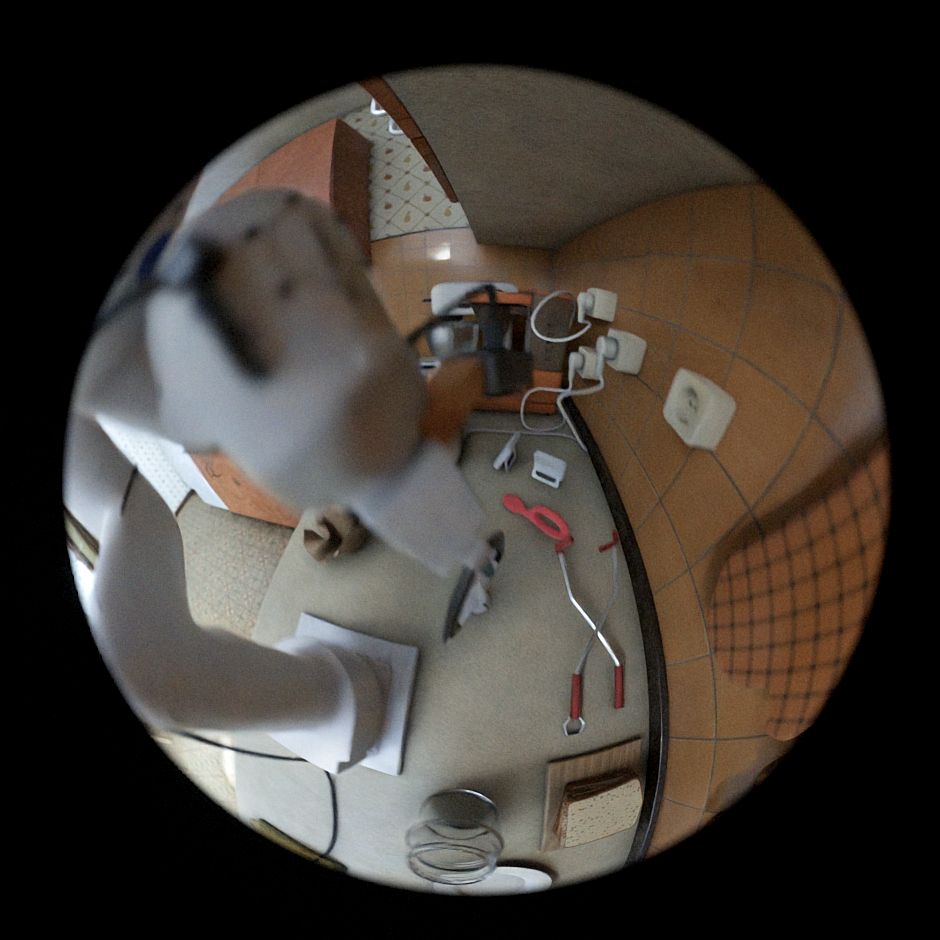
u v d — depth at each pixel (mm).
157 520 50
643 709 155
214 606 791
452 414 113
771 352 70
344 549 289
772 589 58
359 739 112
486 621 270
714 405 136
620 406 382
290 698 81
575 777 100
